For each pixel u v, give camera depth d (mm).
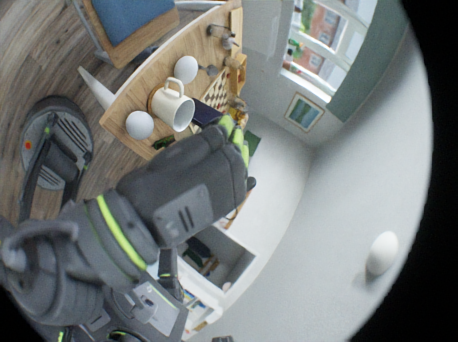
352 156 903
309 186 1822
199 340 870
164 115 319
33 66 315
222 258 3030
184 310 248
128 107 299
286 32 1208
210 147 97
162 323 148
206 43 417
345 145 1134
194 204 86
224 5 390
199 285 1702
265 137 2580
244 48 1871
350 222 546
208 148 96
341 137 1302
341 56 890
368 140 647
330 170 1343
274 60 1658
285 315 465
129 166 1396
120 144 1174
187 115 375
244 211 2137
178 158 89
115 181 1291
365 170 595
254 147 2460
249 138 2549
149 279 311
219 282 2710
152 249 64
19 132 330
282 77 1767
